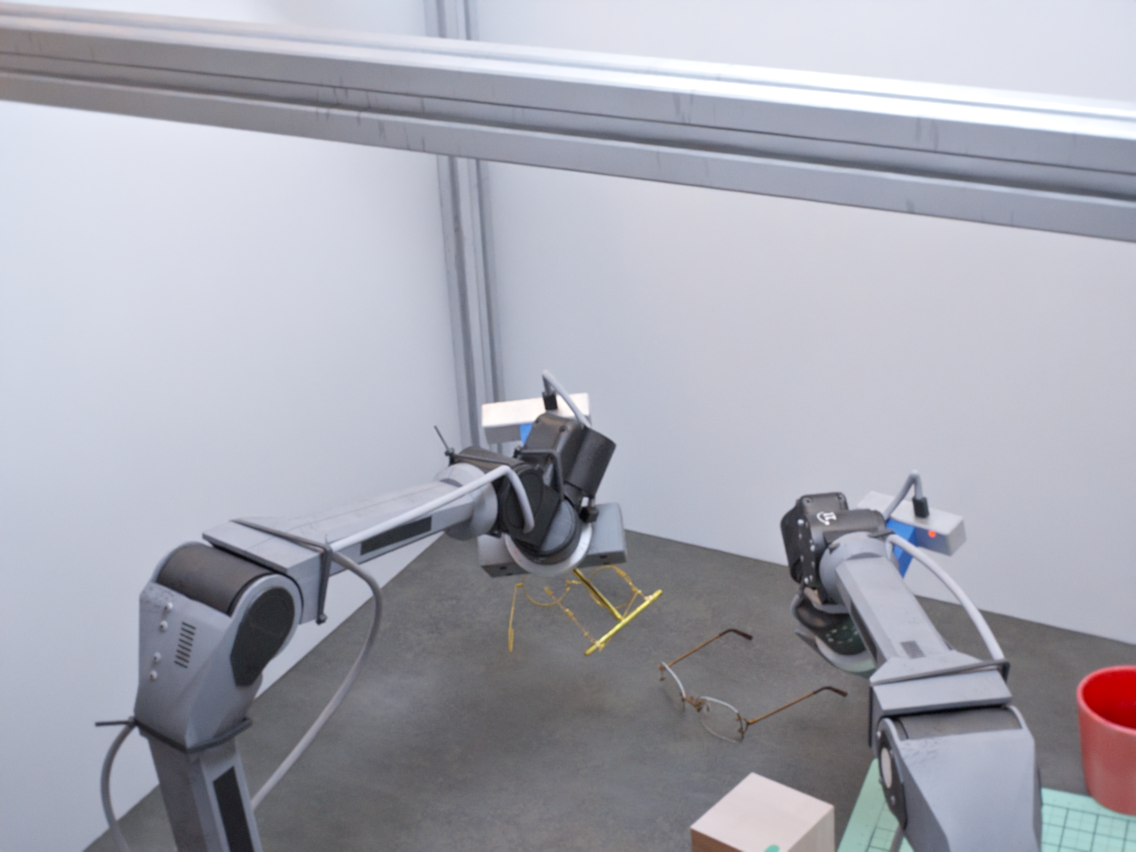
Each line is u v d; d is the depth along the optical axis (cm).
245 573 106.2
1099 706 150.4
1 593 134.9
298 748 124.5
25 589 137.3
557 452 131.1
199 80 78.7
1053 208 60.9
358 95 74.7
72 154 133.3
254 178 153.9
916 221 161.4
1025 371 162.6
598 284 182.0
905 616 113.2
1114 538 165.5
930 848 97.5
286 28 78.1
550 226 181.7
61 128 131.7
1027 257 157.6
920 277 163.7
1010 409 165.0
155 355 146.3
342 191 166.3
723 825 135.7
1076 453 163.6
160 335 146.4
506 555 140.7
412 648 175.2
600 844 147.0
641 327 181.7
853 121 63.2
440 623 179.1
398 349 180.3
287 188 158.4
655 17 165.4
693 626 176.3
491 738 161.1
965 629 173.3
